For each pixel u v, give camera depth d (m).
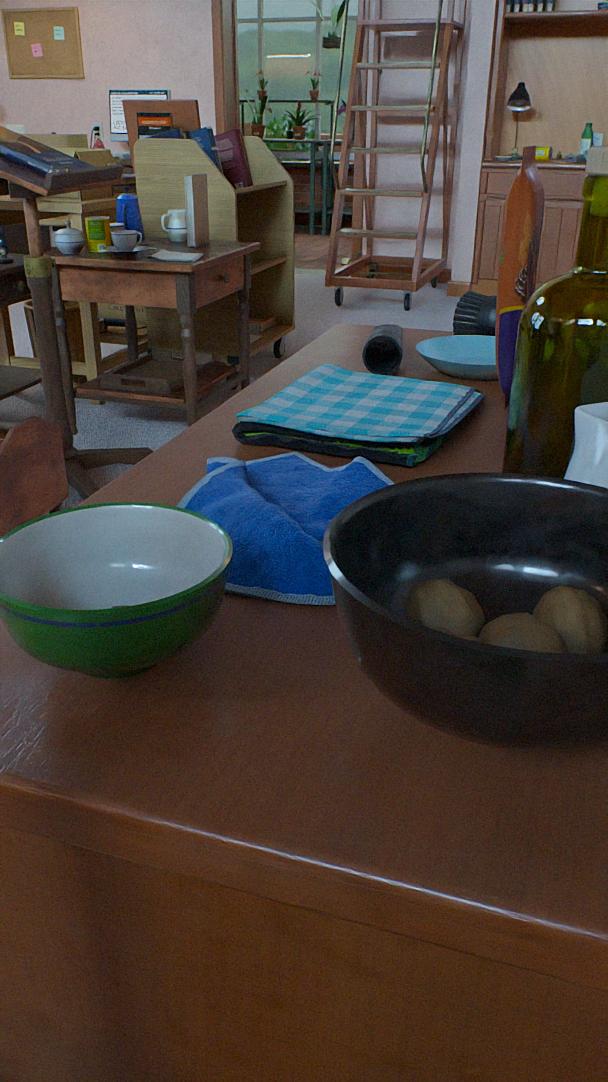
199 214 2.919
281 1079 0.365
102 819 0.308
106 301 2.768
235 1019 0.357
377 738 0.340
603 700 0.276
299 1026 0.346
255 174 3.739
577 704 0.276
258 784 0.316
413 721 0.350
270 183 3.540
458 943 0.278
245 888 0.300
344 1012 0.334
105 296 2.762
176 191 3.223
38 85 6.177
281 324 3.984
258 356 4.032
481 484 0.399
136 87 5.966
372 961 0.317
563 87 5.167
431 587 0.362
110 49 5.915
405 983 0.316
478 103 4.948
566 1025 0.299
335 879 0.284
